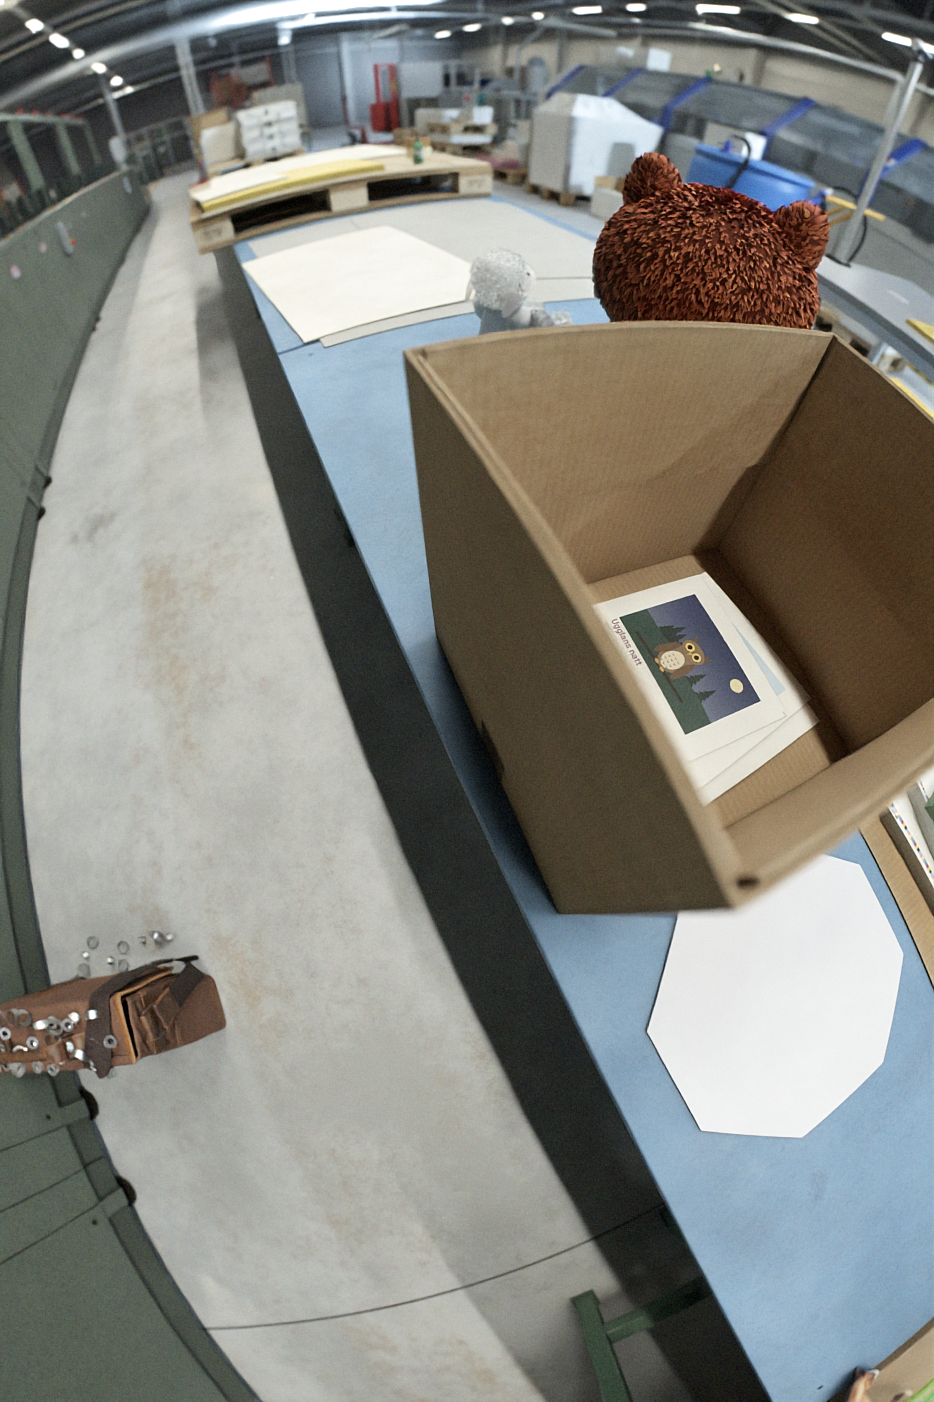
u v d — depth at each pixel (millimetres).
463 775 461
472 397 266
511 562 204
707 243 319
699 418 341
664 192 319
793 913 406
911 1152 296
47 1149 525
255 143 1990
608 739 175
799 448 376
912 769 140
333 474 613
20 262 1122
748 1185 308
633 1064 363
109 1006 557
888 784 138
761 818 255
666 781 143
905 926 396
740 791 451
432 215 1179
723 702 476
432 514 314
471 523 237
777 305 343
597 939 406
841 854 429
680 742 460
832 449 342
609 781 188
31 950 790
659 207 321
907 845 411
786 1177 307
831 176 1749
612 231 372
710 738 462
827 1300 233
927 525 286
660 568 550
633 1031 374
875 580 358
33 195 1504
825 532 400
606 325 246
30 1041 515
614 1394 324
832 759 463
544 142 2499
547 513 403
